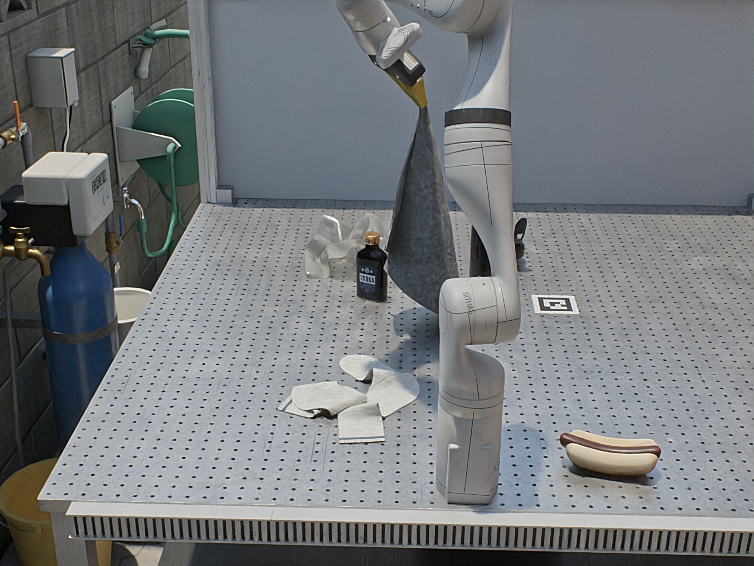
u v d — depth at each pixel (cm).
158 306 209.4
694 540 146.4
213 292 215.7
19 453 256.4
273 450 162.2
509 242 138.9
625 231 248.6
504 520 146.8
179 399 176.2
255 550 225.3
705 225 252.5
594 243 241.5
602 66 251.7
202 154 259.9
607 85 253.5
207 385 180.5
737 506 149.6
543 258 233.1
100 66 318.4
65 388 250.6
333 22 249.5
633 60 250.8
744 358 190.5
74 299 240.7
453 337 138.7
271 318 204.7
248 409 173.3
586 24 247.7
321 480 154.9
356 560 222.5
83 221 232.1
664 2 245.0
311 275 223.9
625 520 147.0
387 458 160.3
